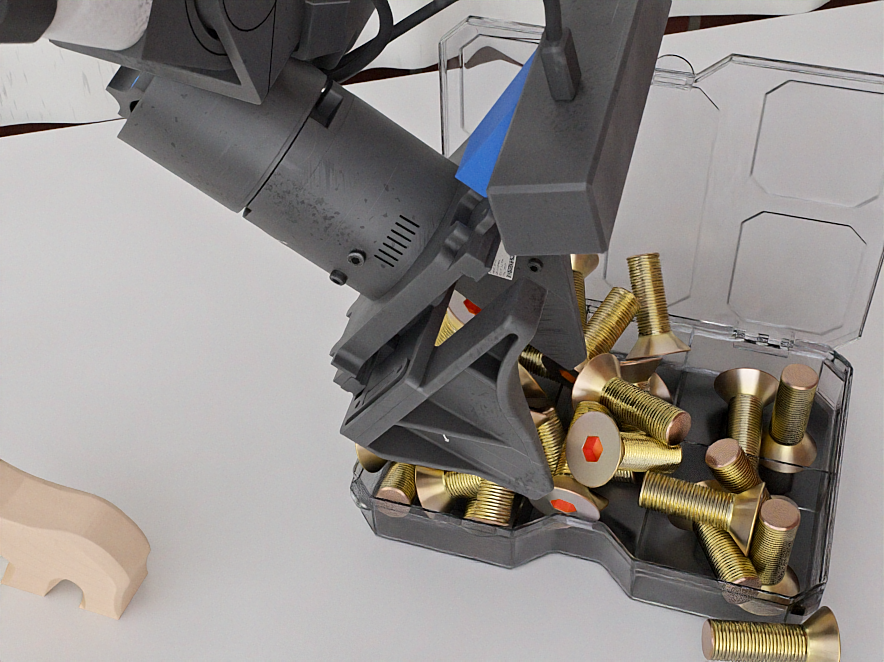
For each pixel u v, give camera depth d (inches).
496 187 13.96
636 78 15.42
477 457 19.23
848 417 24.41
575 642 21.05
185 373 25.56
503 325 15.78
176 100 16.27
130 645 21.18
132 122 16.52
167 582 22.04
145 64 15.83
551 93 14.67
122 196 29.63
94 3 12.64
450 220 16.84
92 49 16.10
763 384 23.62
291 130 16.60
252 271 27.70
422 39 32.64
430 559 22.26
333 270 17.68
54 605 21.76
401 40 32.63
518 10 33.21
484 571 22.06
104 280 27.58
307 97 16.78
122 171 30.30
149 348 26.08
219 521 22.94
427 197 17.20
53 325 26.62
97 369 25.69
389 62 33.15
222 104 16.35
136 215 29.13
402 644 21.08
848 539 22.41
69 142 31.16
